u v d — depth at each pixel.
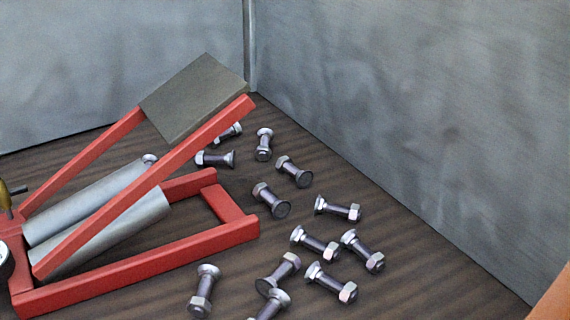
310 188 0.686
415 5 0.532
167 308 0.501
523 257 0.491
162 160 0.483
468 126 0.517
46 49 0.698
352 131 0.708
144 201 0.517
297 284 0.536
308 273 0.523
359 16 0.622
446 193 0.575
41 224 0.518
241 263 0.562
